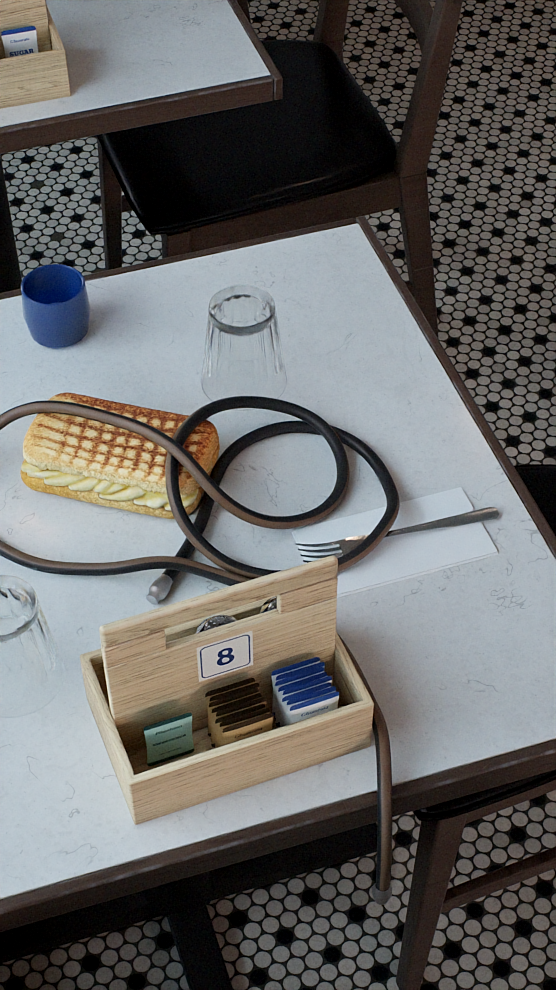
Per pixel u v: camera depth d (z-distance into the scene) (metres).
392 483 1.440
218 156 2.275
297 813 1.234
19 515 1.439
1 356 1.579
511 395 2.590
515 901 1.991
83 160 3.026
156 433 1.398
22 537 1.421
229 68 1.911
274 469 1.473
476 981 1.922
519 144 3.044
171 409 1.527
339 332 1.597
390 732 1.280
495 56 3.245
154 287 1.646
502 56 3.244
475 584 1.380
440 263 2.813
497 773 1.263
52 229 2.888
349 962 1.940
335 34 2.490
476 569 1.391
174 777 1.195
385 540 1.411
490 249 2.837
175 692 1.223
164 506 1.416
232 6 2.005
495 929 1.966
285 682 1.232
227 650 1.206
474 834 2.055
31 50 1.869
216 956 1.899
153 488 1.408
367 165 2.271
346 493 1.452
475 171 2.989
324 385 1.547
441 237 2.861
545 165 2.999
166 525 1.429
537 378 2.616
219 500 1.386
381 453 1.485
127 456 1.415
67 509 1.443
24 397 1.540
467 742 1.273
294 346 1.584
